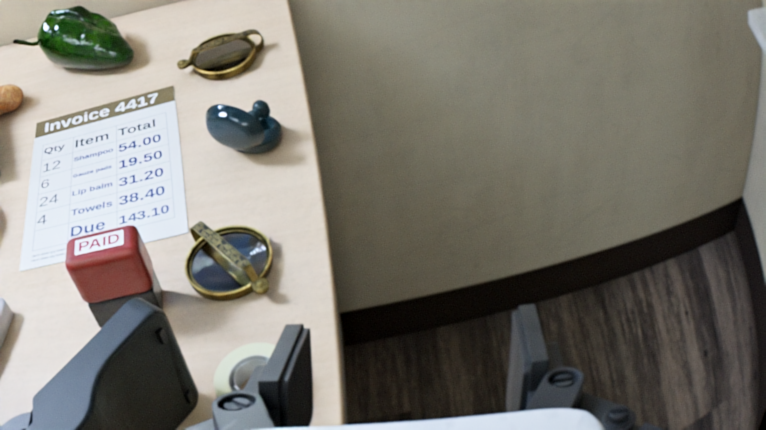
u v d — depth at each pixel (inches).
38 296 26.91
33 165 32.26
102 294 23.58
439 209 42.57
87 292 23.58
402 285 47.29
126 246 22.58
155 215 27.42
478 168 40.02
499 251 43.80
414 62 36.66
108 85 34.36
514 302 46.42
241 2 35.05
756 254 30.83
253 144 26.47
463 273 45.63
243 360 20.89
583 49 33.18
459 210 42.31
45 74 37.03
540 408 5.20
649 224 39.34
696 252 39.07
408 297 47.93
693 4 28.30
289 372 7.36
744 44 27.52
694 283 37.62
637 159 36.45
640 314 39.78
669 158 35.53
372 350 50.77
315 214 24.44
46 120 34.20
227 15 34.72
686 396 32.31
